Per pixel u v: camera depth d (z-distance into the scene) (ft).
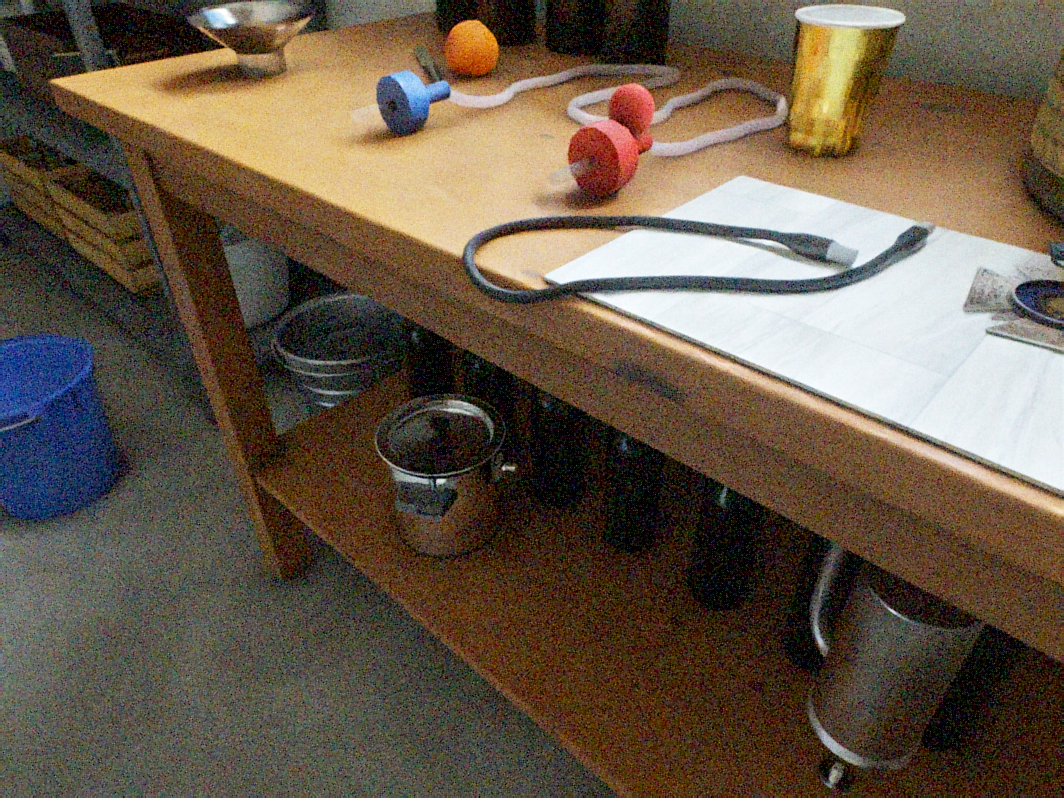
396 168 1.899
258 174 1.904
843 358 1.156
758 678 2.751
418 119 2.076
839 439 1.060
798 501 1.369
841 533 1.334
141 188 2.897
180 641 3.889
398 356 4.675
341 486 3.611
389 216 1.652
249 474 3.691
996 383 1.097
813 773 2.468
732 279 1.323
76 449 4.456
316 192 1.774
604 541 3.303
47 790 3.279
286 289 5.839
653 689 2.721
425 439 3.127
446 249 1.514
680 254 1.456
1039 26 2.315
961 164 1.868
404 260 1.619
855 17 1.905
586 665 2.805
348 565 4.286
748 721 2.617
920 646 1.800
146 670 3.754
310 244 2.212
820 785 2.437
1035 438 0.996
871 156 1.924
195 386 5.743
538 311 1.387
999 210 1.634
